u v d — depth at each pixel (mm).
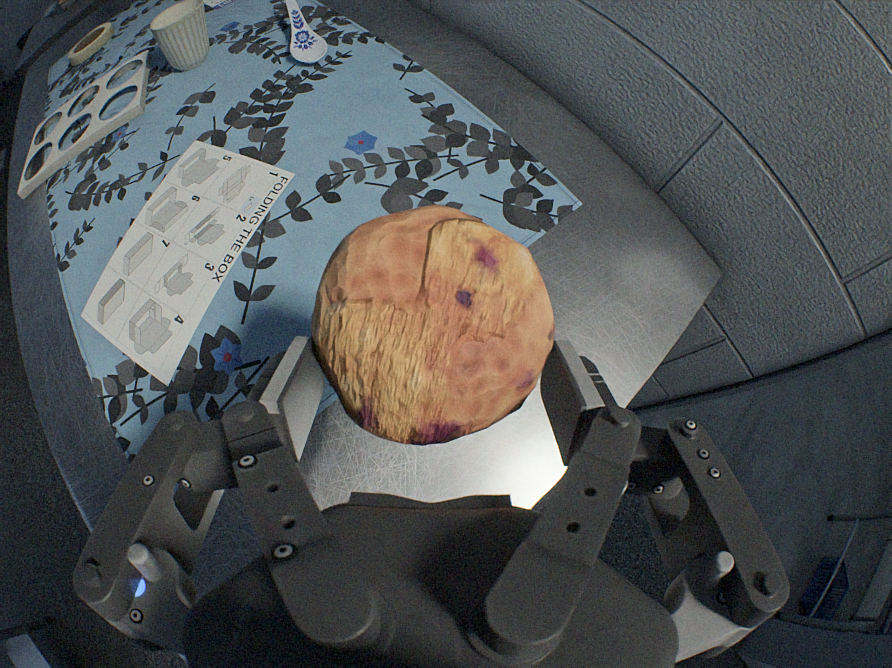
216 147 339
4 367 958
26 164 291
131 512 58
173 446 77
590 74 364
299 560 51
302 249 321
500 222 349
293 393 105
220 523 254
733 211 332
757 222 312
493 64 416
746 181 296
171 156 333
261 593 51
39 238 288
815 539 1181
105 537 50
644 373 328
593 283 345
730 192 321
